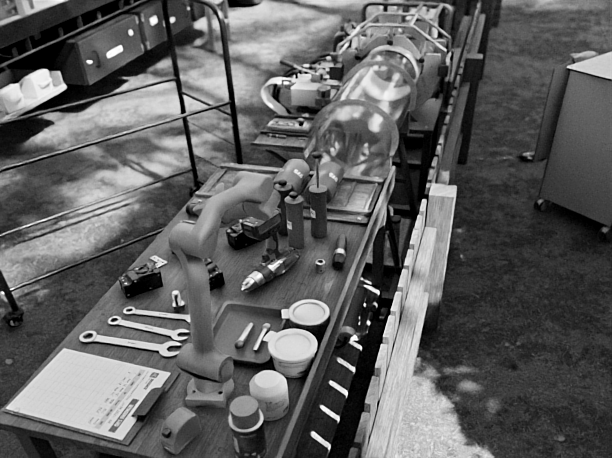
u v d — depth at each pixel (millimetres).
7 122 2710
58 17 3839
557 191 3210
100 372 1481
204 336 1303
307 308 1566
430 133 3100
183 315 1646
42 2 3912
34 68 4406
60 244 3217
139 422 1353
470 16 6199
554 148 3114
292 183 2081
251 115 4573
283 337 1473
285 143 2981
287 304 1681
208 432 1329
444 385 2314
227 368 1341
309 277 1779
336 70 3061
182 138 4290
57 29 3951
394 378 1635
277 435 1316
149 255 1899
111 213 3465
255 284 1712
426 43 3088
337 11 7184
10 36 3482
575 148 3018
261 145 2952
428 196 2168
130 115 4670
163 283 1778
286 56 5769
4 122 2703
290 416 1358
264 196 1333
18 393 1440
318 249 1897
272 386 1298
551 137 3263
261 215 1390
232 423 1201
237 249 1904
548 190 3254
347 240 1934
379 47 3048
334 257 1809
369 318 2329
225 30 2618
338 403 2031
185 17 5559
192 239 1160
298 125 3050
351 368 2161
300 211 1815
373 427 1504
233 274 1803
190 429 1287
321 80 3359
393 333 1693
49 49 4270
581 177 3059
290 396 1406
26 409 1392
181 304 1666
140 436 1326
